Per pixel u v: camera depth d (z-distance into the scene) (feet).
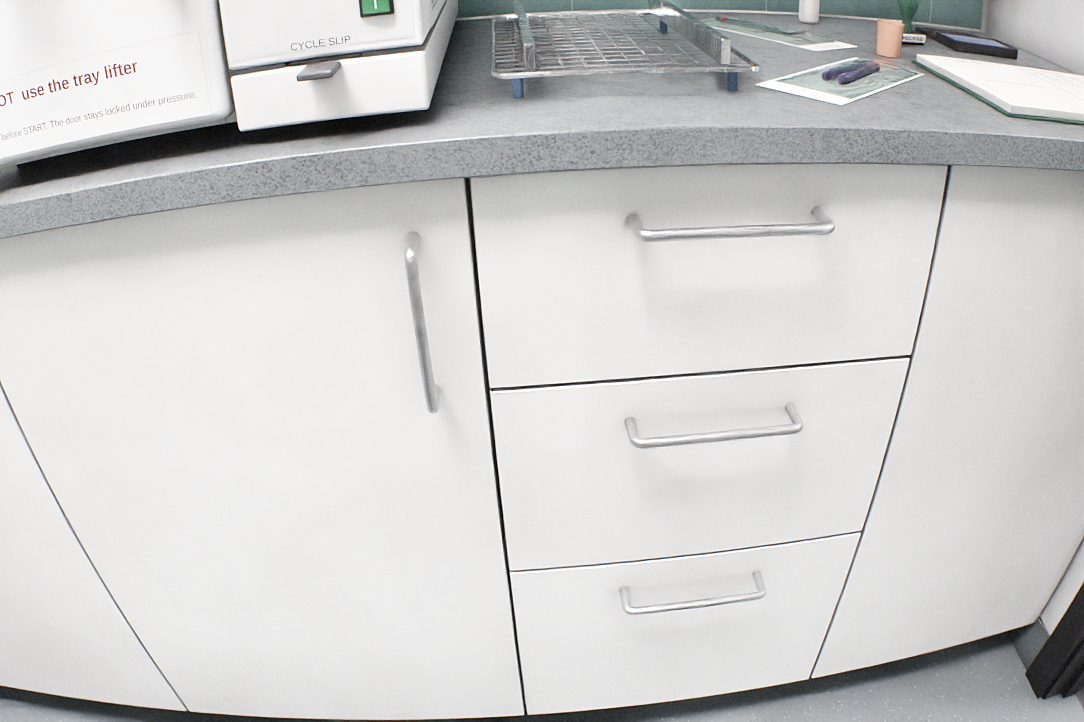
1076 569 3.153
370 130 1.934
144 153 1.992
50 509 2.488
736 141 1.865
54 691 3.218
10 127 1.752
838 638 3.190
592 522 2.632
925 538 2.862
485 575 2.749
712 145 1.868
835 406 2.433
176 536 2.577
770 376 2.347
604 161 1.877
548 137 1.834
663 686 3.261
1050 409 2.543
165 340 2.134
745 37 2.922
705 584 2.869
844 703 3.556
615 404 2.362
